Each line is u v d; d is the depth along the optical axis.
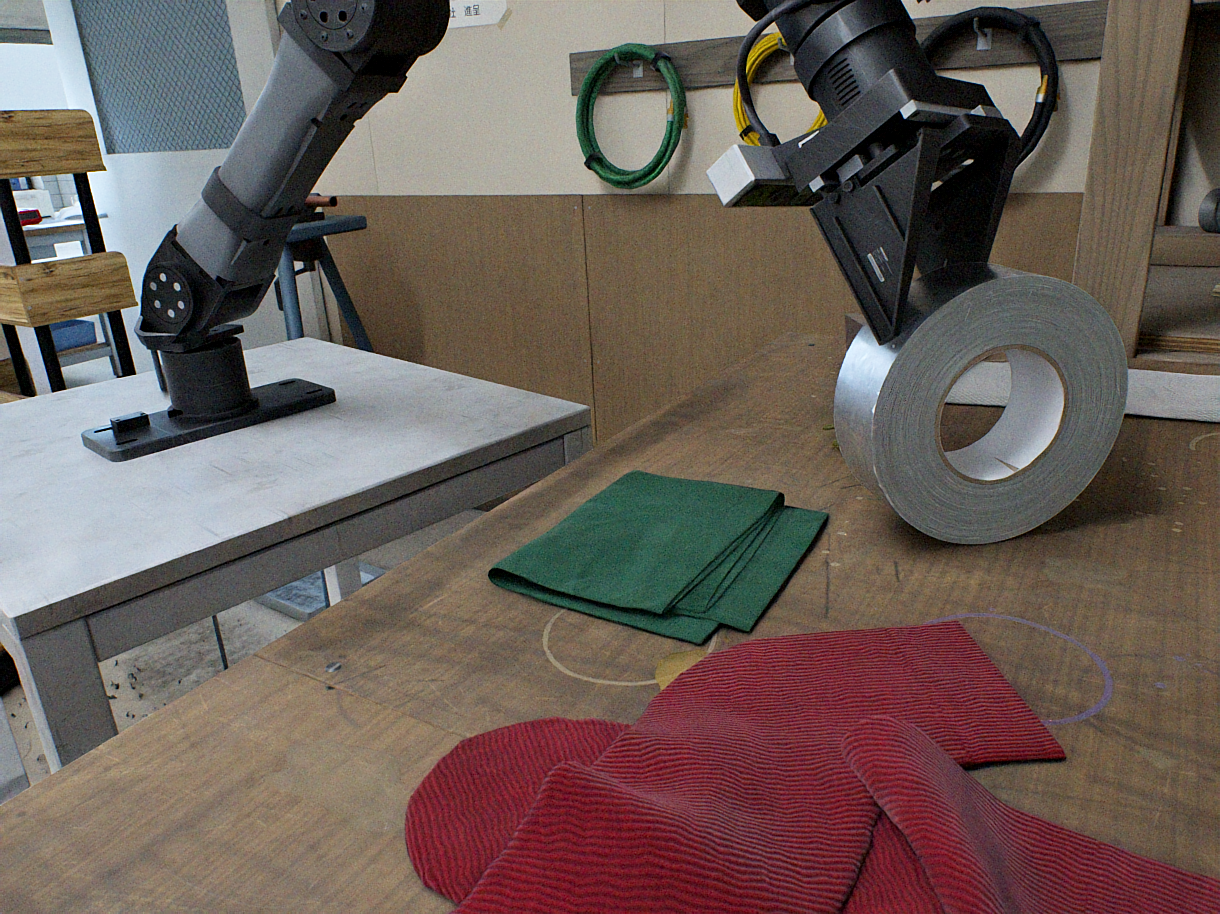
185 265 0.663
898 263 0.433
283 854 0.303
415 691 0.387
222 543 0.526
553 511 0.558
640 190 2.055
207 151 2.725
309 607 2.168
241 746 0.358
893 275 0.436
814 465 0.607
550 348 2.328
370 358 0.924
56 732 0.481
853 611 0.430
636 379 2.219
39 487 0.621
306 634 0.436
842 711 0.353
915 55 0.443
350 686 0.393
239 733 0.366
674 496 0.547
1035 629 0.407
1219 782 0.312
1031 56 1.561
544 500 0.574
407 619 0.444
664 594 0.436
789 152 0.495
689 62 1.883
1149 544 0.478
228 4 2.480
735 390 0.779
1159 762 0.323
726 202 0.493
